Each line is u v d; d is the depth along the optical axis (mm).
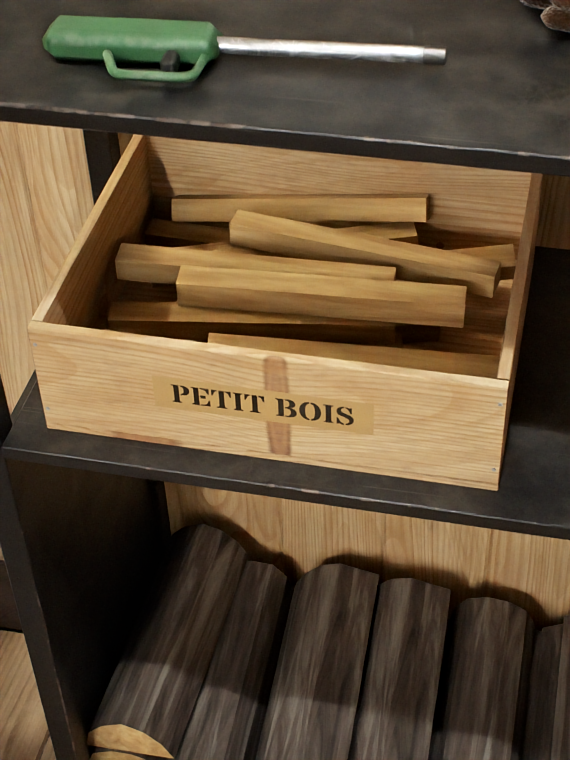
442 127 792
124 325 1073
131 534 1443
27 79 847
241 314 1070
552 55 847
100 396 1016
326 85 830
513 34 867
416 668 1413
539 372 1080
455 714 1393
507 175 1120
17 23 900
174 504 1569
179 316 1071
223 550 1518
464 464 979
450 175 1132
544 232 1210
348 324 1059
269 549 1584
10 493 1080
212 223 1221
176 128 811
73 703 1296
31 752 1677
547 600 1535
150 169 1196
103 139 1195
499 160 777
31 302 1407
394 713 1371
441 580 1553
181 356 970
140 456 1028
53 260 1362
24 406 1072
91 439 1043
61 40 848
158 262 1092
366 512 1505
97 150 1204
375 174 1148
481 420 947
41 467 1156
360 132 791
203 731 1378
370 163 1142
